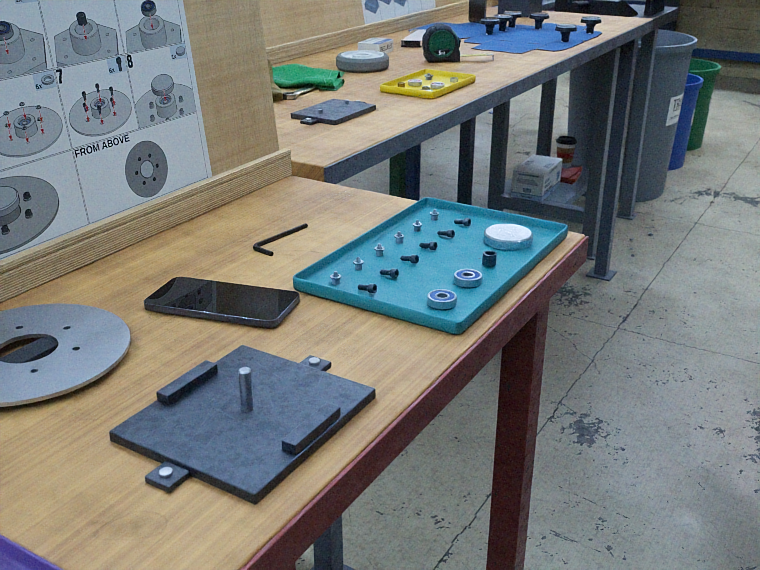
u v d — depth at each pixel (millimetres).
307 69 1841
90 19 941
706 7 6252
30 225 908
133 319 840
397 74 1928
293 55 2091
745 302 2897
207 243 1018
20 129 884
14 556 534
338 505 626
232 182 1145
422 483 2019
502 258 971
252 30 1170
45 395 693
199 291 877
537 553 1808
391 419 684
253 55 1178
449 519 1904
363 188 3980
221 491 602
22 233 901
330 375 725
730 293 2961
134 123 1012
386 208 1129
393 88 1739
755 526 1885
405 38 2266
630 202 3597
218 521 574
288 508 586
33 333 789
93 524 571
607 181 2940
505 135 3263
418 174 3130
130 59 995
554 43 2290
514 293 895
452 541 1840
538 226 1052
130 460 634
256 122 1201
